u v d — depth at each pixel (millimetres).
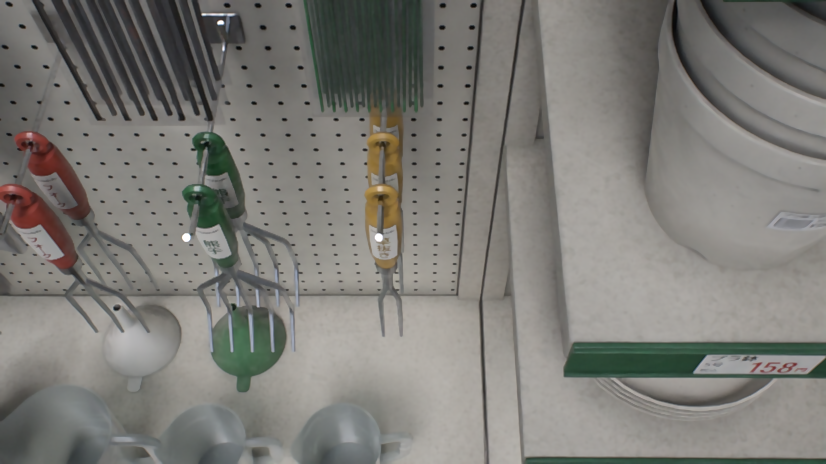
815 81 334
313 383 1084
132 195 931
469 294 1126
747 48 347
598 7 593
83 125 820
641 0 597
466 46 722
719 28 359
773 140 371
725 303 479
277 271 839
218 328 1096
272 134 832
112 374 1091
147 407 1069
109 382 1085
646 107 549
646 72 564
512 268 763
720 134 382
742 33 344
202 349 1108
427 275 1099
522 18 681
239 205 718
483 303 1140
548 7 594
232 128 824
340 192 924
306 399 1073
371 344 1110
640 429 687
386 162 659
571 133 539
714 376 492
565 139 537
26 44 722
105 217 972
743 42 347
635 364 483
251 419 1060
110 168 885
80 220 738
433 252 1044
